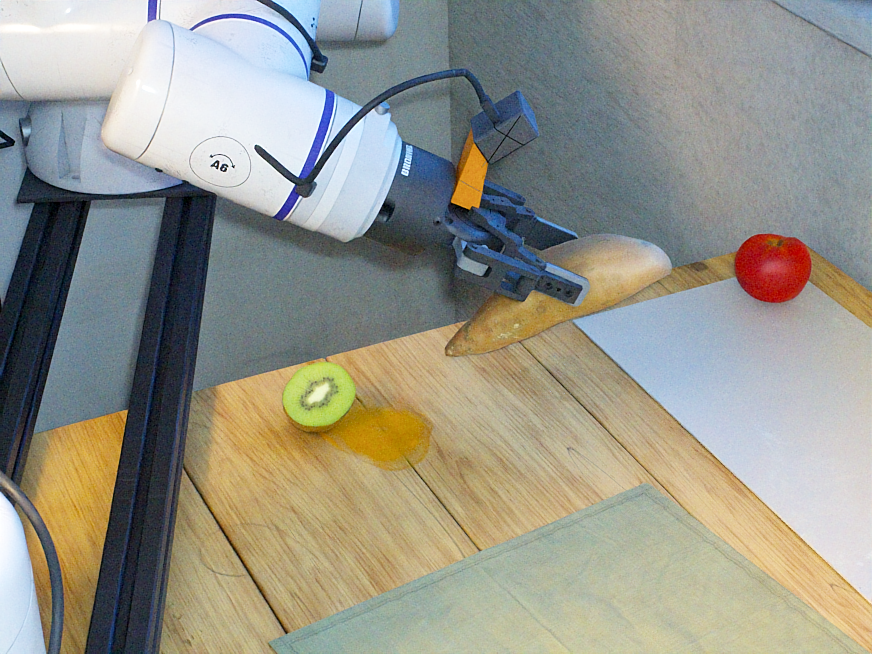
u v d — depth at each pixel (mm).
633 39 2022
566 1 2143
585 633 1284
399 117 2496
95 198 1768
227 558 1366
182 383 1494
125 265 2423
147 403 1469
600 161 2160
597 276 1400
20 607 841
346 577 1343
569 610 1305
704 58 1898
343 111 1350
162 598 1306
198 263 1661
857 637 1275
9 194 2310
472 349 1476
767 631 1281
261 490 1436
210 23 1378
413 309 2648
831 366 1562
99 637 1231
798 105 1764
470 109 2462
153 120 1305
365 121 1353
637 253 1395
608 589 1323
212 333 2525
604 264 1398
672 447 1472
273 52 1362
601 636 1281
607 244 1403
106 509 1420
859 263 1735
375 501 1421
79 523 1406
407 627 1293
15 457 1433
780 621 1289
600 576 1336
